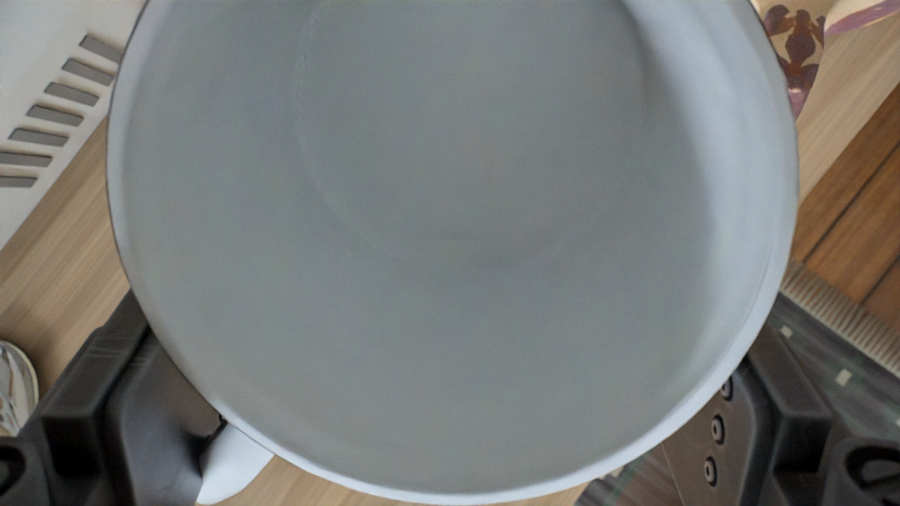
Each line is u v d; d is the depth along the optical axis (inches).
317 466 4.05
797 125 13.01
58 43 9.43
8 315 12.49
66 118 10.76
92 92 10.98
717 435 3.91
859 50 12.99
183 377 4.22
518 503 13.15
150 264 3.76
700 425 4.21
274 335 4.54
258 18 4.50
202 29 3.66
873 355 43.97
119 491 3.61
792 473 3.53
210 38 3.86
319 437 4.14
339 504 12.97
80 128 11.39
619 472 43.59
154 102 3.55
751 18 3.17
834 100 13.02
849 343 43.85
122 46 10.86
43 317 12.52
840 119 13.05
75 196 12.43
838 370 43.91
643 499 43.76
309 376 4.49
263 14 4.55
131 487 3.60
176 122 3.86
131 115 3.46
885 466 3.32
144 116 3.53
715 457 4.00
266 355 4.35
